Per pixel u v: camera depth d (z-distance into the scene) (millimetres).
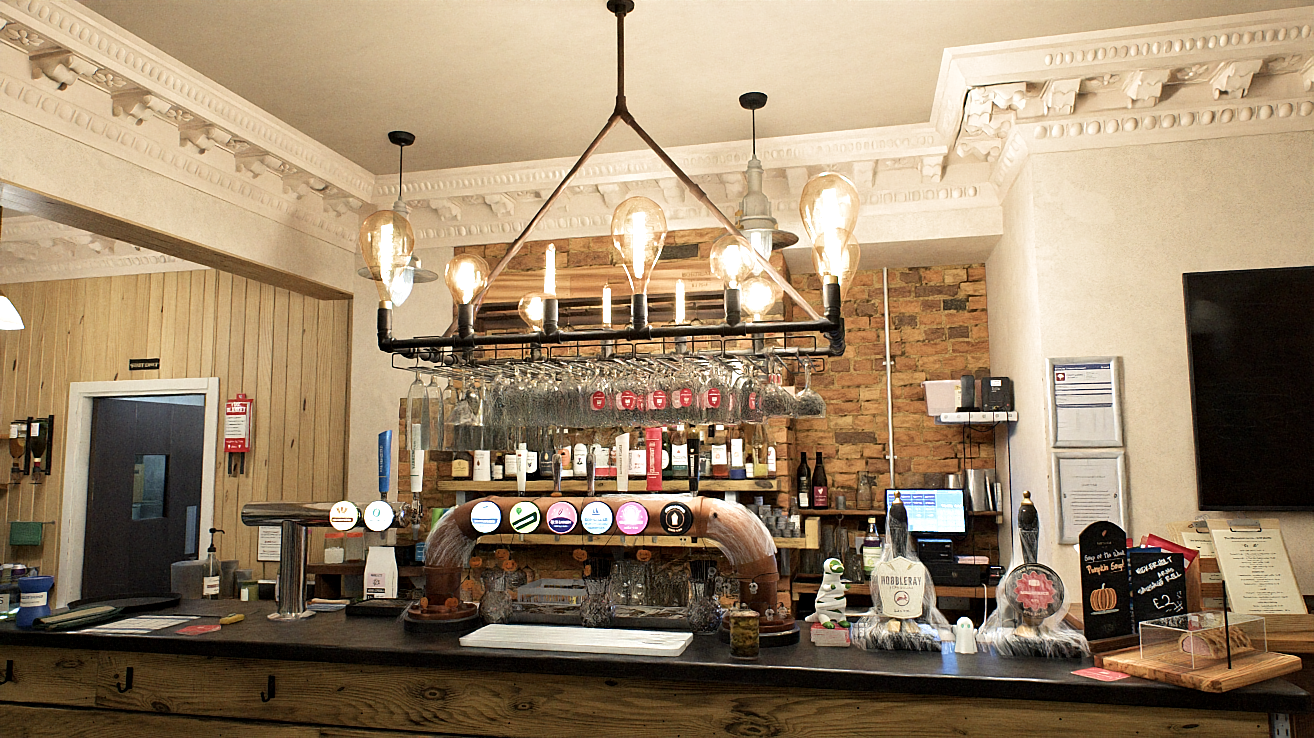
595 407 2299
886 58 3016
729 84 3215
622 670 2142
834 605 2288
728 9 2679
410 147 3831
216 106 3228
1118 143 3079
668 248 4159
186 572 4289
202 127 3303
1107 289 3052
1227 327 2904
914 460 4327
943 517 3953
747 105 3327
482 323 4317
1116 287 3046
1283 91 2935
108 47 2767
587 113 3472
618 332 2248
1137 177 3065
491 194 4158
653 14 2705
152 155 3223
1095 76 2958
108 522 5106
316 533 4574
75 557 4946
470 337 2341
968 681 1951
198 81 3111
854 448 4403
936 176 3820
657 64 3047
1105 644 2186
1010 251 3630
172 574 4306
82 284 5105
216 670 2473
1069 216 3106
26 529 4949
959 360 4324
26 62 2727
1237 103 2954
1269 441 2842
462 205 4352
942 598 4188
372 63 3021
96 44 2730
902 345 4403
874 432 4389
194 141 3322
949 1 2643
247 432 4691
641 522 2399
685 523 2370
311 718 2387
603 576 2493
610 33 2823
